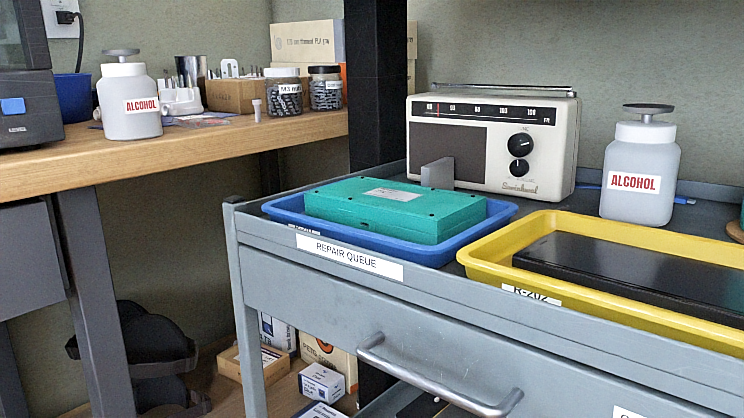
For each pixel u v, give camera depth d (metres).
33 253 0.548
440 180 0.567
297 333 1.479
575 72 0.985
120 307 1.204
